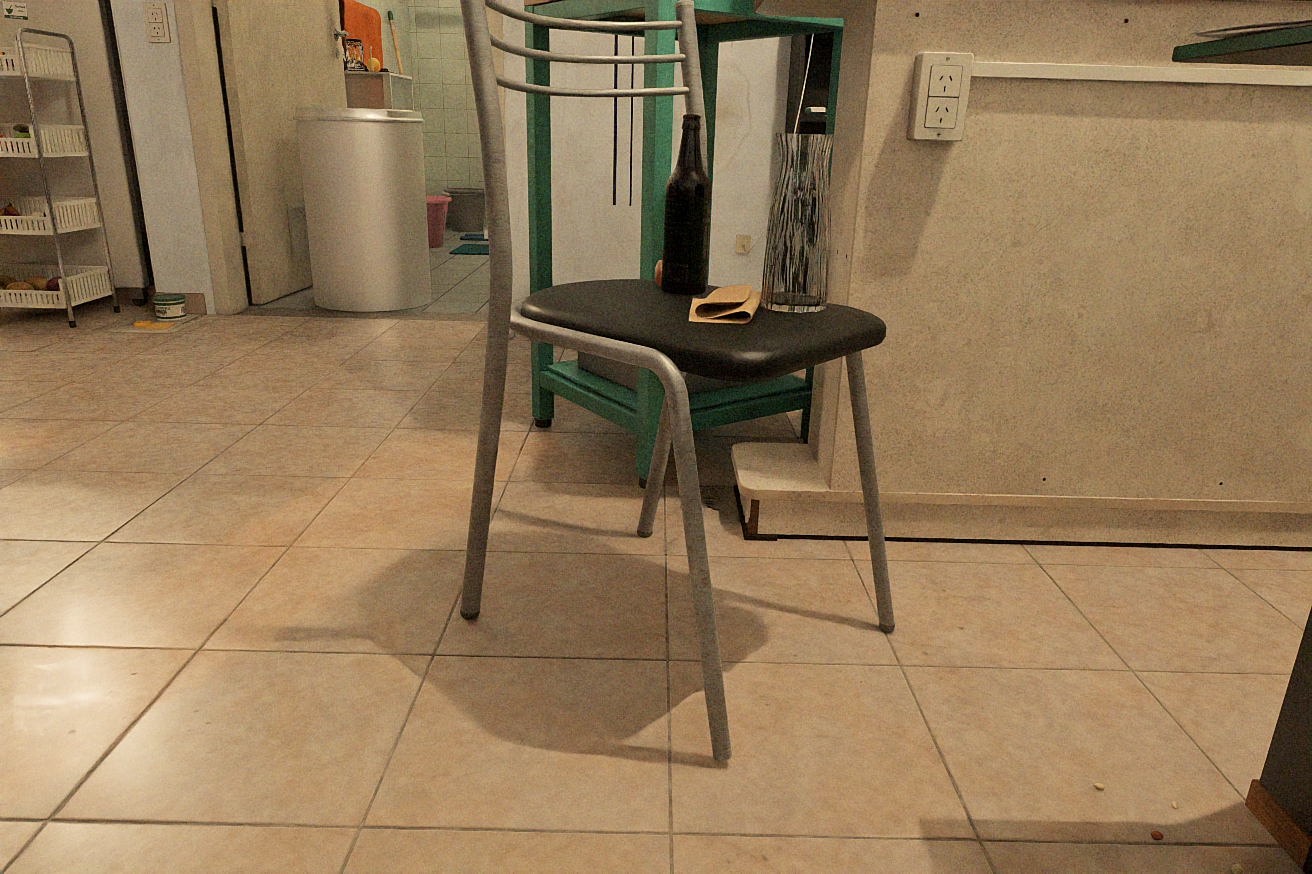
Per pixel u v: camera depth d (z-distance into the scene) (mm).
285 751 996
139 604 1288
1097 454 1496
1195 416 1474
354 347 2790
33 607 1272
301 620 1259
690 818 916
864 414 1203
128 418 2079
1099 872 862
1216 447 1492
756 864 860
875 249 1386
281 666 1151
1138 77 1295
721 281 3162
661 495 1724
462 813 914
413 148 3263
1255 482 1513
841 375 1452
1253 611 1354
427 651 1193
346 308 3307
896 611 1326
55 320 3041
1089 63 1299
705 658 968
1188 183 1354
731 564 1456
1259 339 1432
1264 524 1542
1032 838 902
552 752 1006
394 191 3228
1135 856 883
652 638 1238
